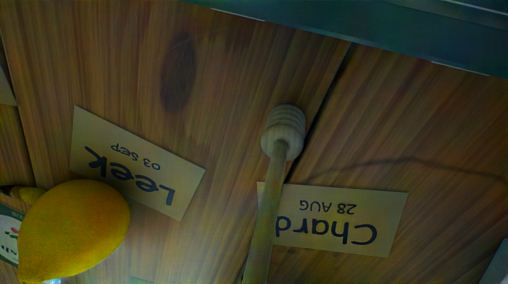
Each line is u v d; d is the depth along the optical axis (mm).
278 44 131
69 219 159
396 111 138
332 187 169
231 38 133
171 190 194
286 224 192
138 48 145
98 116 174
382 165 156
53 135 190
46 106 177
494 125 133
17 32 152
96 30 143
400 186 162
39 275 149
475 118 133
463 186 154
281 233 198
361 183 165
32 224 155
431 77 126
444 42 74
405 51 78
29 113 183
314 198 175
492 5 68
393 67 127
